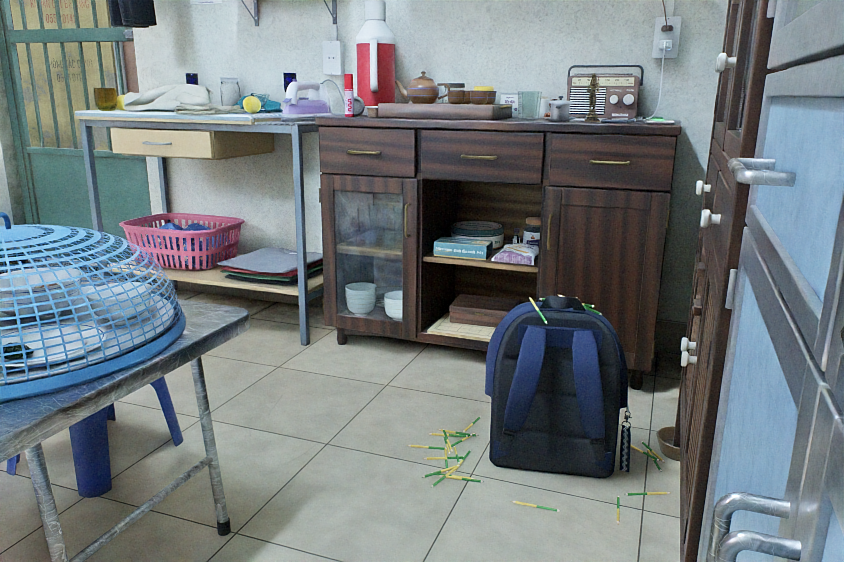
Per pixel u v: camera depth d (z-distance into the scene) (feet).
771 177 1.562
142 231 8.714
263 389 6.889
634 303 6.627
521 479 5.325
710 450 2.980
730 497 1.276
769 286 1.745
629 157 6.285
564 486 5.237
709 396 2.922
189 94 8.446
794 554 1.127
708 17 6.976
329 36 8.487
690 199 7.476
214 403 6.571
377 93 7.774
